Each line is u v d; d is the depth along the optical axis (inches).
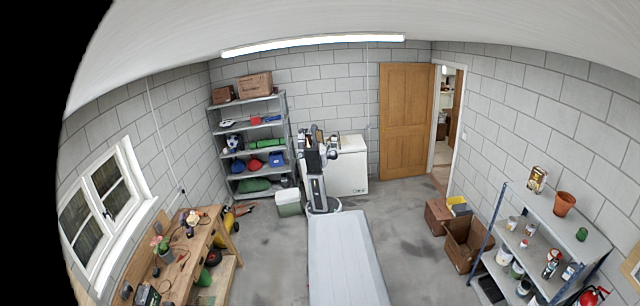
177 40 19.89
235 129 121.81
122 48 10.35
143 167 61.74
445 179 171.90
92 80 12.46
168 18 10.19
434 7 22.17
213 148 124.44
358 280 65.89
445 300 90.82
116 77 23.17
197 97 103.50
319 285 64.00
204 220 78.84
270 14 21.44
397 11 26.66
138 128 57.95
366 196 154.40
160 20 9.67
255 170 142.93
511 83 76.84
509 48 72.75
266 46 61.40
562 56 51.12
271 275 100.49
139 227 56.46
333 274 67.52
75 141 25.27
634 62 16.65
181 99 87.68
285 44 62.63
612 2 5.59
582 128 50.67
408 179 171.92
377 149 169.23
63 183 20.16
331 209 127.55
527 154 75.54
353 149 135.86
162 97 71.99
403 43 132.65
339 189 148.45
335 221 87.73
